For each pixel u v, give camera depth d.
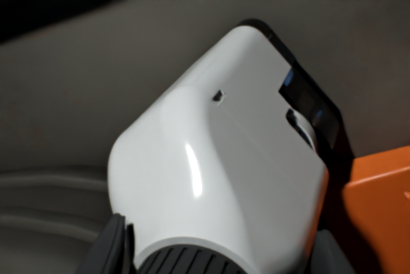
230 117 0.143
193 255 0.115
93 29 0.221
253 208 0.127
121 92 0.229
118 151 0.145
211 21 0.206
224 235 0.118
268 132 0.153
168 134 0.132
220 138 0.134
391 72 0.195
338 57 0.198
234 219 0.122
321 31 0.196
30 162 0.257
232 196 0.124
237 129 0.142
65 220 0.188
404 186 0.192
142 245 0.125
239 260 0.117
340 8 0.192
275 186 0.139
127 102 0.230
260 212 0.128
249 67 0.169
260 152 0.144
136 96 0.227
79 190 0.211
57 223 0.187
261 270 0.118
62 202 0.204
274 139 0.154
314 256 0.133
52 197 0.207
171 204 0.126
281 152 0.152
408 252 0.200
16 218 0.190
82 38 0.224
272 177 0.141
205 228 0.119
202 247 0.117
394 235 0.199
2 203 0.209
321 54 0.199
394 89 0.197
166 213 0.125
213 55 0.165
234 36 0.182
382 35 0.191
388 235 0.199
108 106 0.233
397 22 0.188
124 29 0.217
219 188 0.124
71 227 0.185
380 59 0.195
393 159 0.198
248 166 0.136
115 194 0.140
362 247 0.202
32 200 0.207
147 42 0.217
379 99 0.200
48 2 0.222
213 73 0.152
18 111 0.247
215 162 0.127
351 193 0.195
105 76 0.228
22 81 0.240
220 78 0.152
